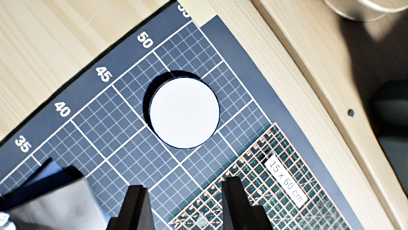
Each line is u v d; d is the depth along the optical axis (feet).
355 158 1.036
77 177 0.819
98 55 0.812
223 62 0.883
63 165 0.807
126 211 0.291
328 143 1.002
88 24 0.798
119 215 0.285
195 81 0.851
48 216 0.776
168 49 0.844
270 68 0.928
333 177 1.020
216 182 0.911
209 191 0.908
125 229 0.261
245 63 0.898
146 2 0.827
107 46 0.815
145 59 0.832
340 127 0.977
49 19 0.772
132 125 0.841
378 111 0.946
